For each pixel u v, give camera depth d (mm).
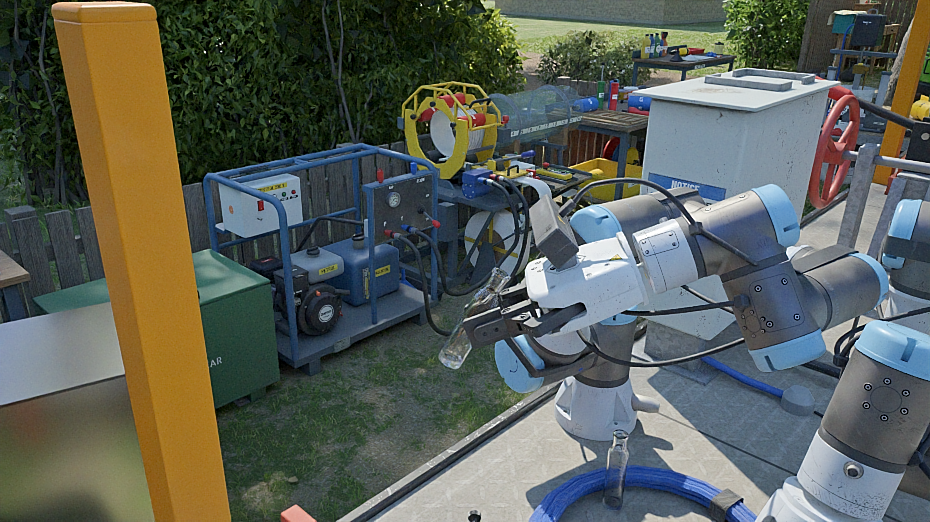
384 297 3495
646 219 781
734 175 1030
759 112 1015
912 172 1683
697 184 1073
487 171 3510
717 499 884
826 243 1827
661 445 1030
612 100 4873
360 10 5941
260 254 3541
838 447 515
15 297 2040
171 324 538
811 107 1183
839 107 1543
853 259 688
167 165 500
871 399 499
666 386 1179
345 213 3660
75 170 5157
